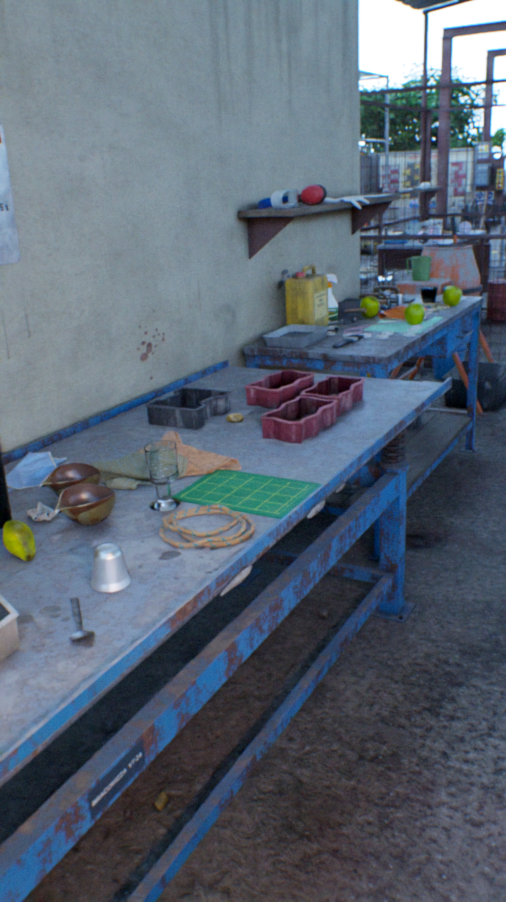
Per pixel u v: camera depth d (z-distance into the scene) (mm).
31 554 1618
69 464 1960
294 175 3618
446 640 2715
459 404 5260
